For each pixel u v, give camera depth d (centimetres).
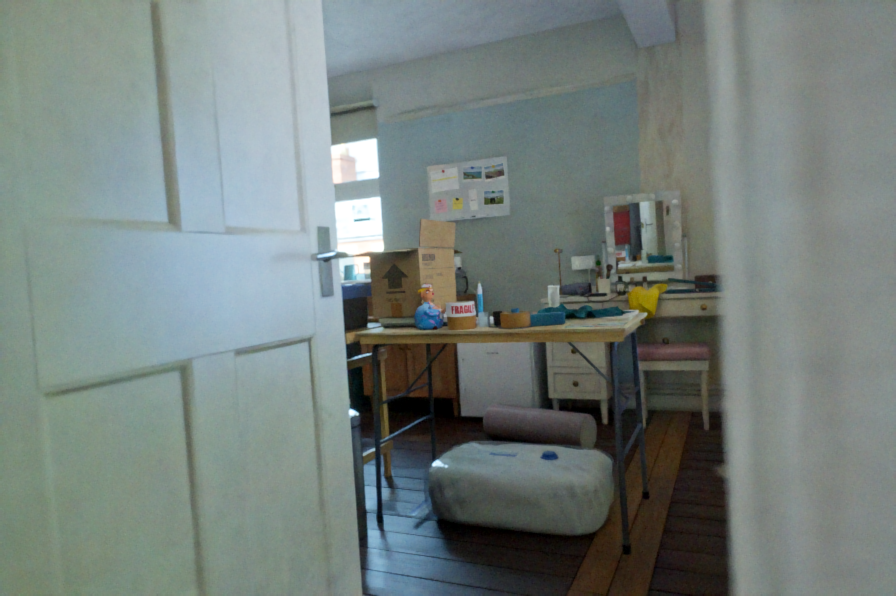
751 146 21.8
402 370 417.5
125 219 89.9
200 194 102.1
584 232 405.4
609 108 394.0
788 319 20.5
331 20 370.9
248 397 112.3
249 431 112.2
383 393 294.4
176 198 97.6
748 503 27.3
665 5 321.5
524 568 198.3
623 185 393.5
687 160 377.3
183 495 97.7
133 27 92.5
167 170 97.0
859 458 20.0
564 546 212.1
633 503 245.6
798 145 20.0
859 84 19.3
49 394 77.9
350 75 469.3
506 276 429.0
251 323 112.2
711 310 335.4
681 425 354.4
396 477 294.4
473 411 387.7
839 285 20.0
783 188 20.3
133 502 89.2
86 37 85.3
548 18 388.0
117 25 90.0
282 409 121.0
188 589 97.8
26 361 75.0
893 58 18.6
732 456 27.5
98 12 87.2
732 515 27.7
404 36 403.0
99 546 84.1
